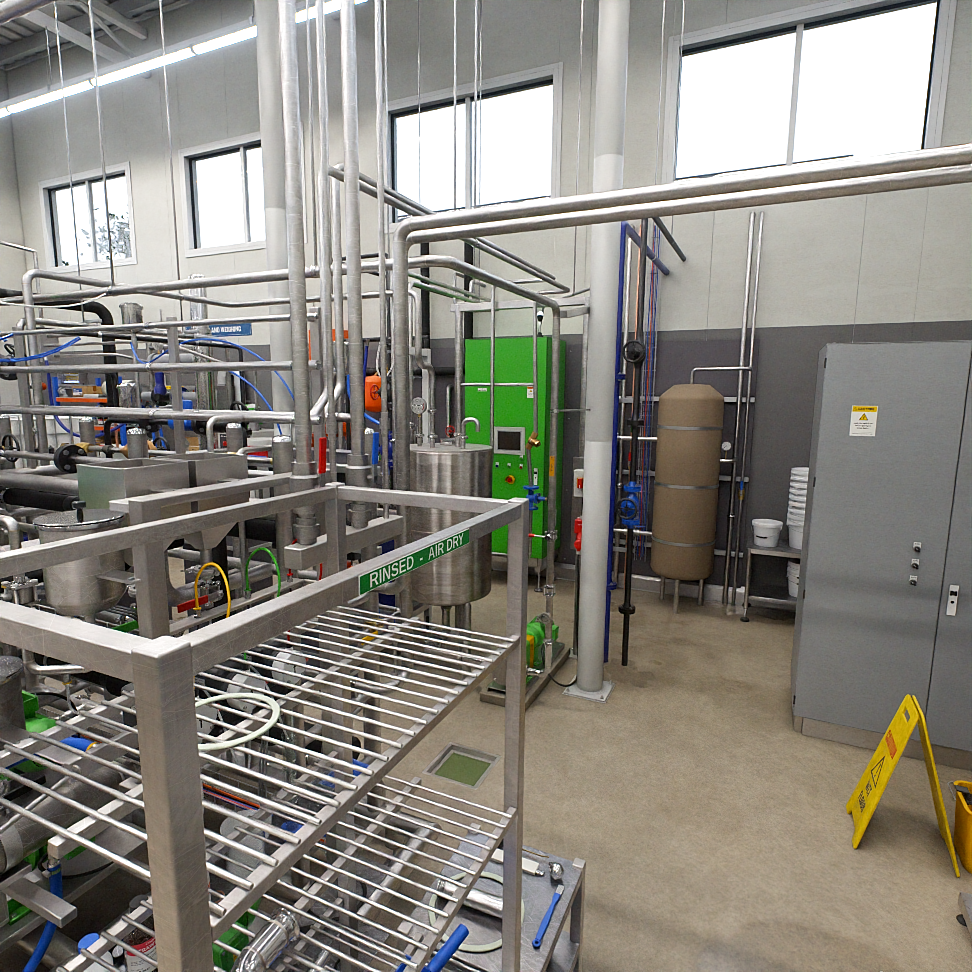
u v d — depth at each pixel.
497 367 5.575
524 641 1.118
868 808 2.521
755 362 5.163
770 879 2.363
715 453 4.990
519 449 5.584
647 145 5.319
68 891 1.904
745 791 2.885
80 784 1.309
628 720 3.504
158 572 1.191
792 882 2.349
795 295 4.998
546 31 5.550
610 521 4.102
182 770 0.460
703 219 5.211
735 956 2.038
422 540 0.796
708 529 5.071
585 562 3.686
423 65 6.096
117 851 2.071
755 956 2.039
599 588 3.685
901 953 2.054
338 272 2.045
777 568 5.336
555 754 3.169
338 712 0.825
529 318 5.985
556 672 4.099
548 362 5.421
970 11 4.307
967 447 2.878
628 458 5.729
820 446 3.136
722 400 4.965
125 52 7.779
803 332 5.009
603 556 3.663
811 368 5.020
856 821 2.594
